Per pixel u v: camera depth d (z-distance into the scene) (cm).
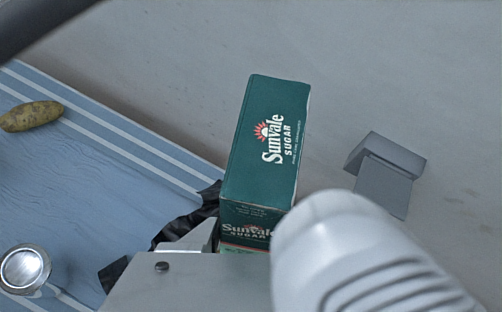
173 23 59.2
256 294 16.3
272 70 57.5
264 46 54.2
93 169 71.6
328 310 7.2
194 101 75.4
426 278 7.3
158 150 75.0
